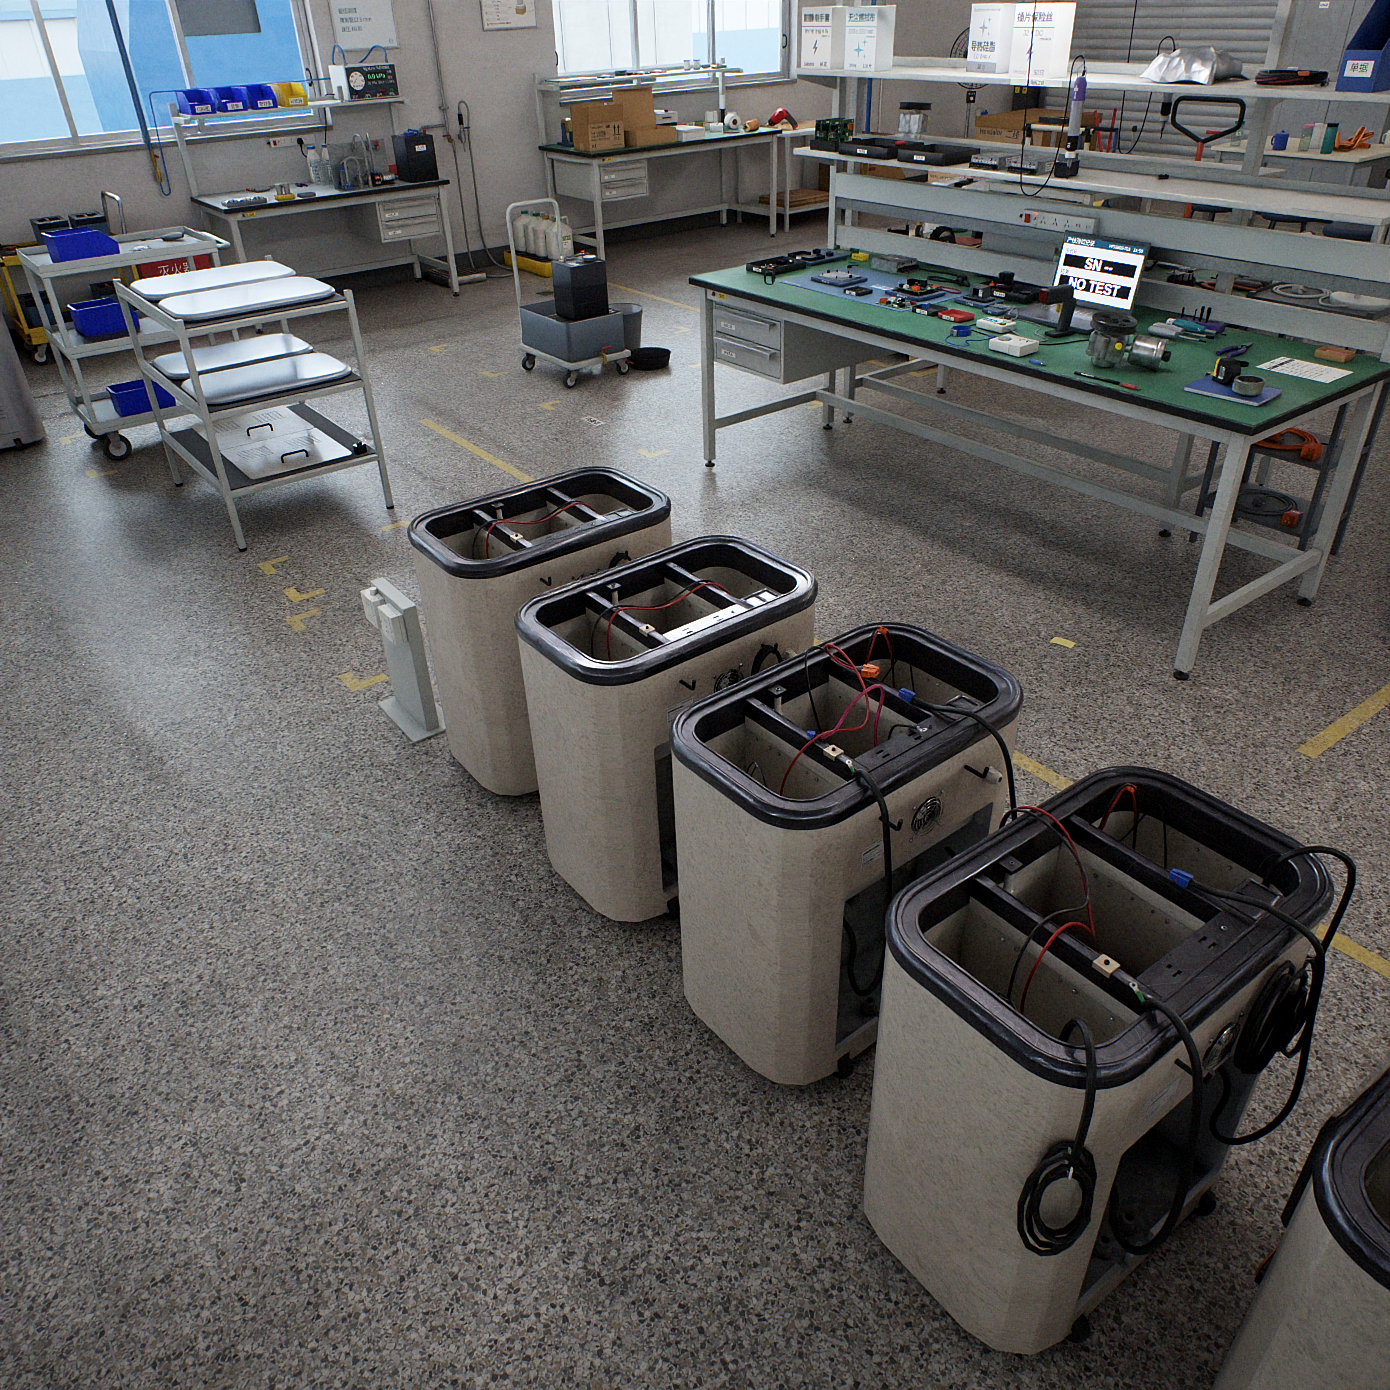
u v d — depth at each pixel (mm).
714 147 8373
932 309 3829
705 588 2382
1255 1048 1480
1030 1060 1315
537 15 7900
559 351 5769
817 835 1728
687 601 2466
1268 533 4068
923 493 4488
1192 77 3107
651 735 2187
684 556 2512
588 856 2391
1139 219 3594
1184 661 3217
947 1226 1613
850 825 1753
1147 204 6313
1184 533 4092
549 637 2204
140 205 6914
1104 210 3680
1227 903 1527
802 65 4217
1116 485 4492
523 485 2873
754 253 8556
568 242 8084
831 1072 2080
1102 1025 1478
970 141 4390
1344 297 3402
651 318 6991
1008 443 4932
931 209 4244
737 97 9172
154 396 4612
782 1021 1973
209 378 4210
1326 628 3477
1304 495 4346
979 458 4791
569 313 5689
